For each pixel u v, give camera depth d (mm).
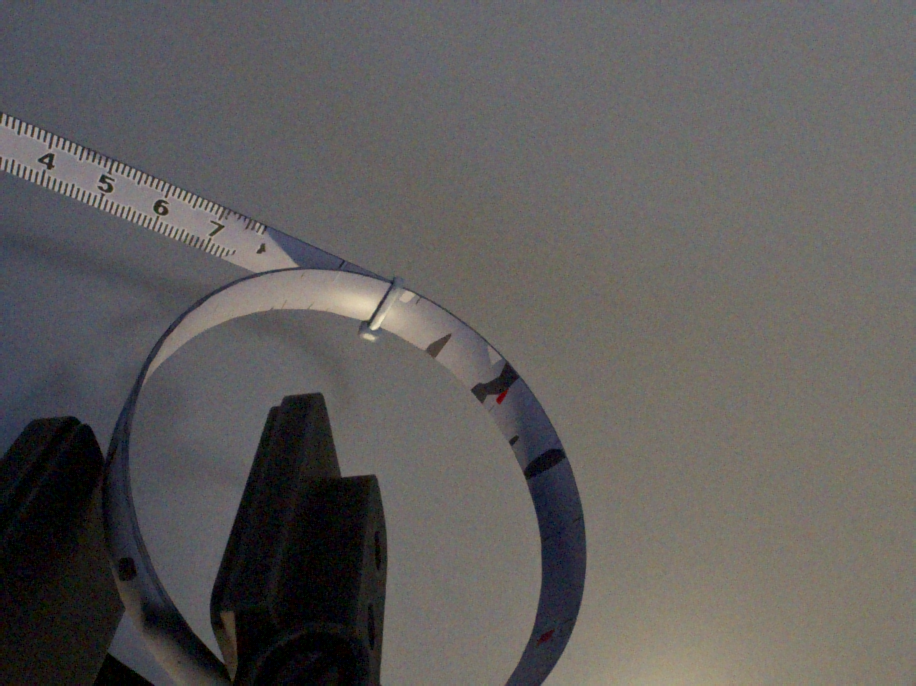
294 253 146
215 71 236
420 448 267
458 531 277
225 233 143
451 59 195
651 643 254
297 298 146
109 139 274
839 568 206
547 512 149
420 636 319
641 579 244
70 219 308
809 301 178
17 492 95
